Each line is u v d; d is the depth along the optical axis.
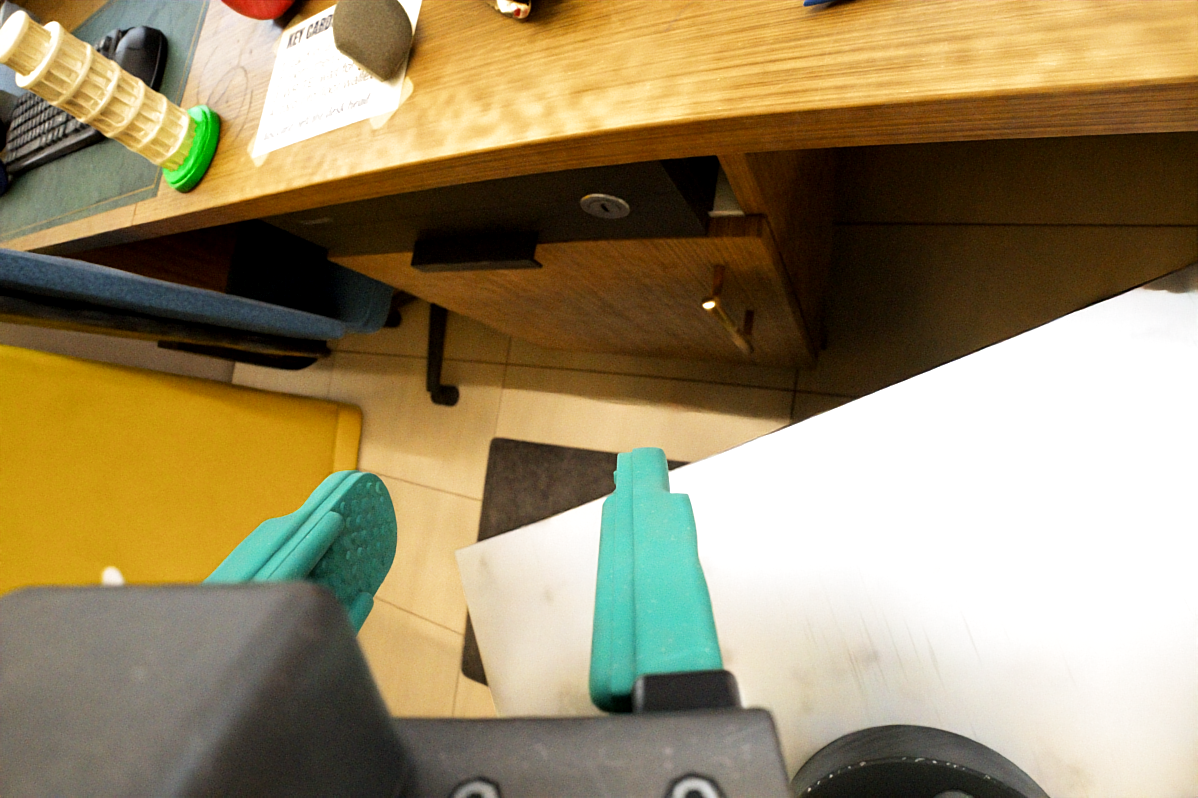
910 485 0.311
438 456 1.260
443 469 1.249
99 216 0.540
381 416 1.364
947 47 0.178
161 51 0.502
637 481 0.108
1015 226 0.785
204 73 0.456
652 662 0.064
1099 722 0.254
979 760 0.255
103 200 0.540
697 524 0.368
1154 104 0.157
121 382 0.888
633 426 1.048
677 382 1.018
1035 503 0.280
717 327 0.651
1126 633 0.253
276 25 0.403
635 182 0.325
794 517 0.340
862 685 0.309
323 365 1.500
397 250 0.534
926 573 0.301
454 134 0.286
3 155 0.832
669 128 0.230
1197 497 0.246
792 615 0.333
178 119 0.404
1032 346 0.288
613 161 0.267
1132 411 0.263
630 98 0.237
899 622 0.305
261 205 0.394
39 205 0.668
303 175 0.350
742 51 0.214
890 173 0.879
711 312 0.434
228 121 0.417
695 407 0.997
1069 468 0.274
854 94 0.192
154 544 0.951
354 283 0.772
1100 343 0.273
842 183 0.914
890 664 0.304
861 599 0.316
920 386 0.314
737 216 0.390
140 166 0.499
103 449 0.869
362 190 0.345
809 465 0.339
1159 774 0.239
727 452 0.364
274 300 0.855
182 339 0.580
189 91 0.467
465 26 0.294
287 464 1.197
